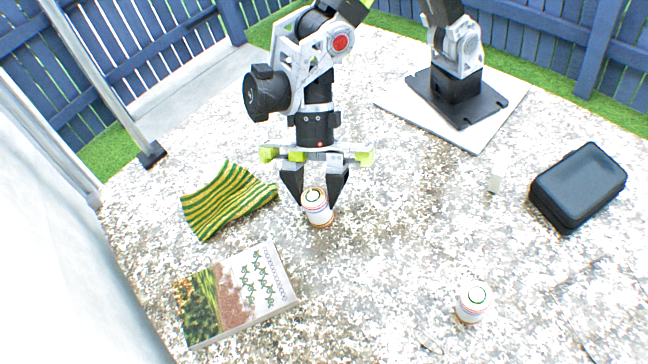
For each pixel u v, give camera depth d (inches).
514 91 25.54
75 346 12.67
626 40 56.89
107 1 80.63
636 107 63.41
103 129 98.04
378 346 16.93
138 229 24.81
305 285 19.81
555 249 17.82
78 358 12.18
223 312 18.81
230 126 29.86
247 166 26.50
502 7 73.94
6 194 16.26
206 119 31.23
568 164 19.00
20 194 18.06
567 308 15.67
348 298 18.86
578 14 61.83
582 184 17.97
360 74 30.77
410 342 16.72
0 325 9.54
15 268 12.61
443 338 16.47
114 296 21.79
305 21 16.81
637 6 51.64
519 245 18.53
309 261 20.71
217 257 22.06
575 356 14.09
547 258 17.64
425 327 17.03
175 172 27.76
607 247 16.96
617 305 14.91
